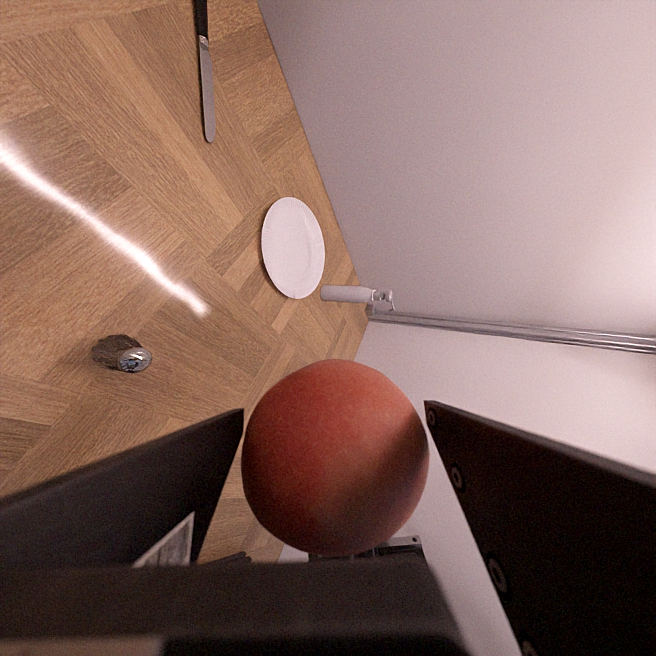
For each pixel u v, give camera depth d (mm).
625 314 596
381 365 888
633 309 577
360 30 364
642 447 533
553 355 703
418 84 390
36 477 238
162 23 279
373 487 68
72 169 233
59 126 222
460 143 434
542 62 327
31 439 232
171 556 53
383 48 371
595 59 309
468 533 551
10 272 209
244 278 429
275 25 395
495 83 358
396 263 741
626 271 511
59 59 217
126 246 277
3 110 196
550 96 349
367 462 69
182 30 297
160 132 291
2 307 208
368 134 477
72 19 221
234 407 448
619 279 530
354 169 546
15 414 222
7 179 202
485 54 339
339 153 528
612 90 325
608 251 492
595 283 558
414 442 80
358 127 473
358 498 66
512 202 482
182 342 347
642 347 615
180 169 316
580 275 556
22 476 230
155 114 284
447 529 567
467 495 66
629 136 353
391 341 934
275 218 475
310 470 68
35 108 209
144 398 314
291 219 517
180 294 336
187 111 314
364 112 449
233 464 464
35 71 207
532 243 536
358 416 77
